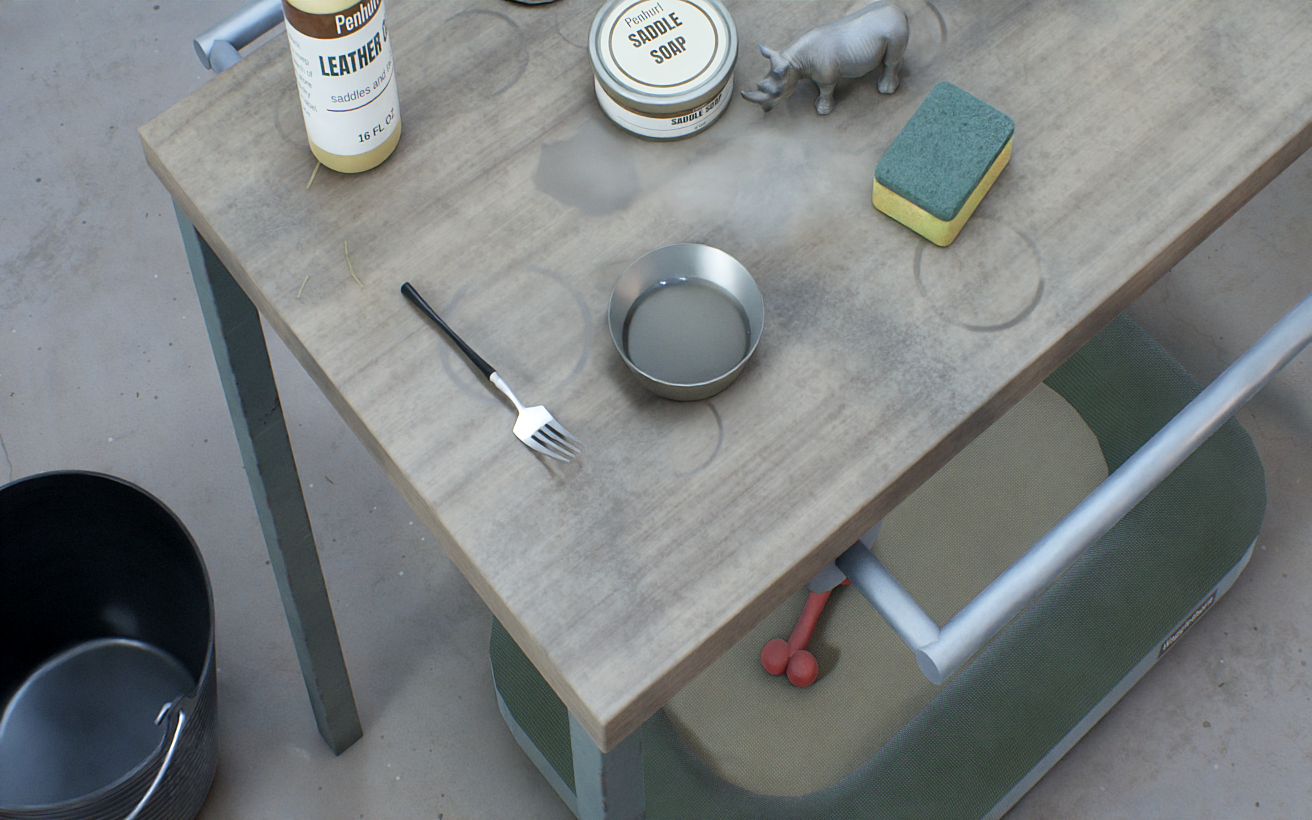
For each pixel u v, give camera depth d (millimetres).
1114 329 2331
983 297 1444
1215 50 1560
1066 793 2152
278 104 1545
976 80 1547
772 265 1461
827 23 1504
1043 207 1484
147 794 1946
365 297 1452
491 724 2204
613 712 1286
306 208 1493
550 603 1326
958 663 1382
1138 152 1509
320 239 1479
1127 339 2323
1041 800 2149
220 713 2214
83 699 2218
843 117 1530
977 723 2087
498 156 1515
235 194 1501
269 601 2283
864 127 1524
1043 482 2276
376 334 1435
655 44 1516
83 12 2746
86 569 2185
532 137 1524
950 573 2220
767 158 1510
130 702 2216
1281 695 2205
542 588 1331
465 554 1348
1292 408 2394
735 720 2135
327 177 1508
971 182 1454
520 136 1525
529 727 2112
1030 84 1544
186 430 2401
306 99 1462
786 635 2185
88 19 2739
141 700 2217
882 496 1372
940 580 2215
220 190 1503
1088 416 2313
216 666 2243
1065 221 1477
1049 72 1550
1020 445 2301
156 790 1997
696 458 1380
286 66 1564
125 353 2458
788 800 2082
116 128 2639
